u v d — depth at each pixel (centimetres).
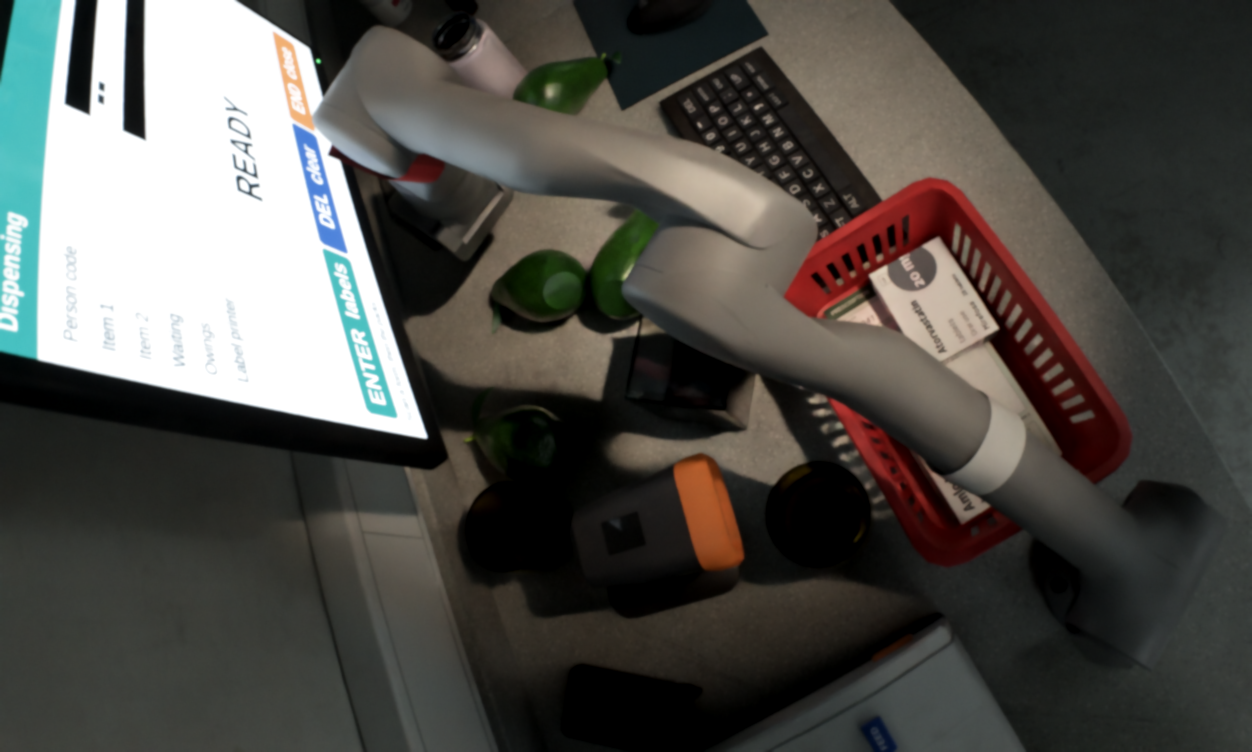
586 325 71.9
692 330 29.8
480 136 31.9
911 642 41.9
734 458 62.7
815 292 60.6
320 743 43.0
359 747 45.8
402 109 35.7
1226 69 131.4
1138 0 143.1
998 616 51.0
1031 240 57.0
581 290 67.8
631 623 62.4
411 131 35.7
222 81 43.9
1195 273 126.1
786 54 71.0
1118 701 45.5
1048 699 47.7
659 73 76.2
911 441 34.1
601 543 46.8
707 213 29.1
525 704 63.1
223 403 30.3
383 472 58.2
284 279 39.0
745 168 29.8
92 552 35.2
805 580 57.7
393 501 57.4
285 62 53.4
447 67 37.6
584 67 75.7
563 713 58.9
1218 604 44.3
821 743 38.8
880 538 56.2
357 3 103.6
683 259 29.7
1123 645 36.2
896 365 32.1
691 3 74.1
